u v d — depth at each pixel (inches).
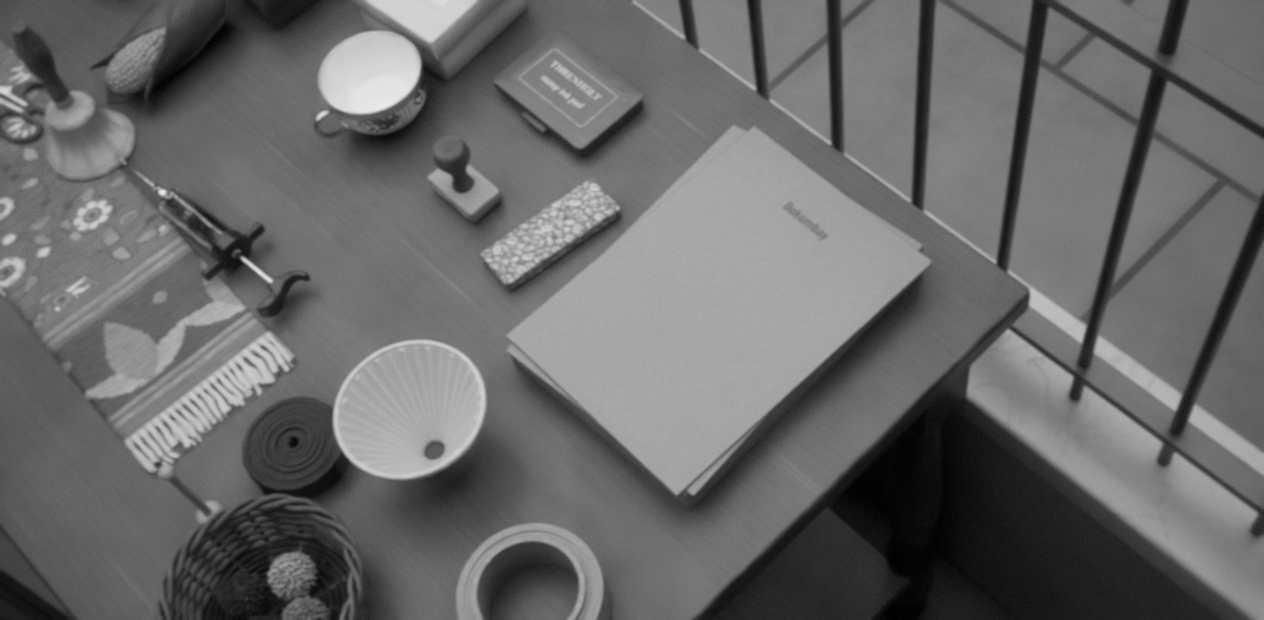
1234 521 57.16
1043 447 59.53
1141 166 46.50
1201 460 55.51
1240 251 45.50
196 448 49.70
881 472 75.16
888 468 73.97
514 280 50.72
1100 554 61.75
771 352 47.20
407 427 47.96
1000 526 68.01
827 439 47.09
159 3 56.38
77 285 53.35
